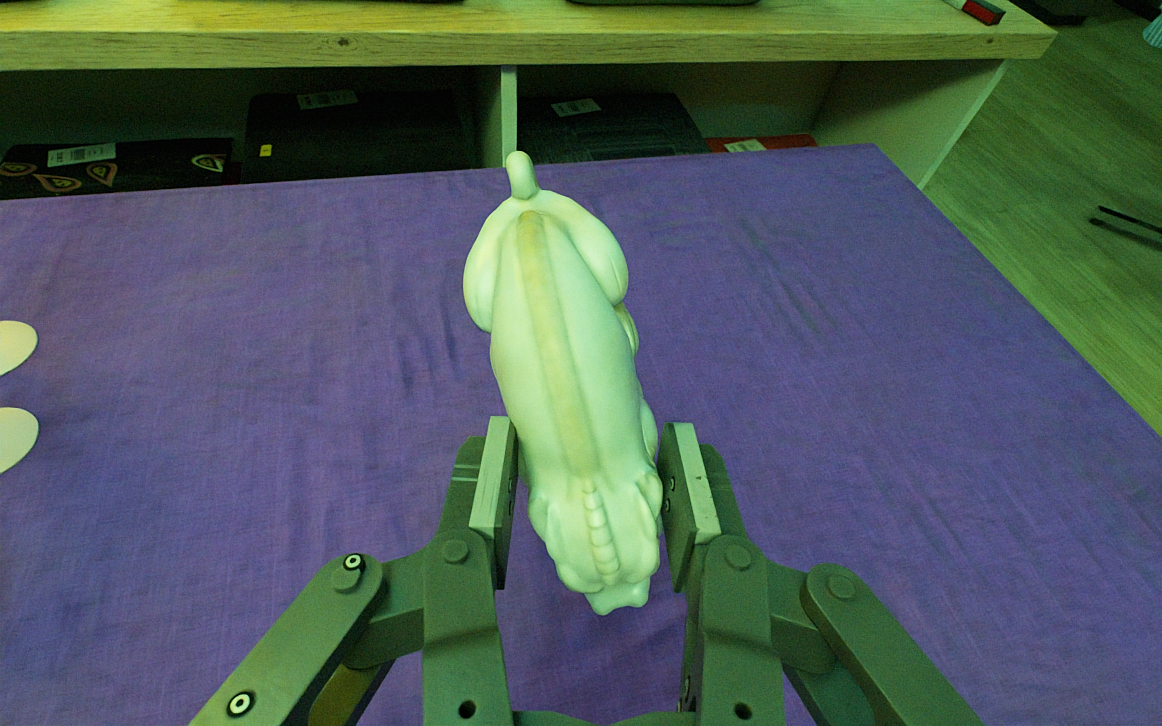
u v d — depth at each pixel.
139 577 0.323
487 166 0.864
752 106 1.097
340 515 0.357
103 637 0.303
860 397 0.466
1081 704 0.341
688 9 0.642
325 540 0.347
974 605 0.371
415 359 0.436
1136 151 2.405
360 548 0.347
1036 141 2.352
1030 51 0.754
